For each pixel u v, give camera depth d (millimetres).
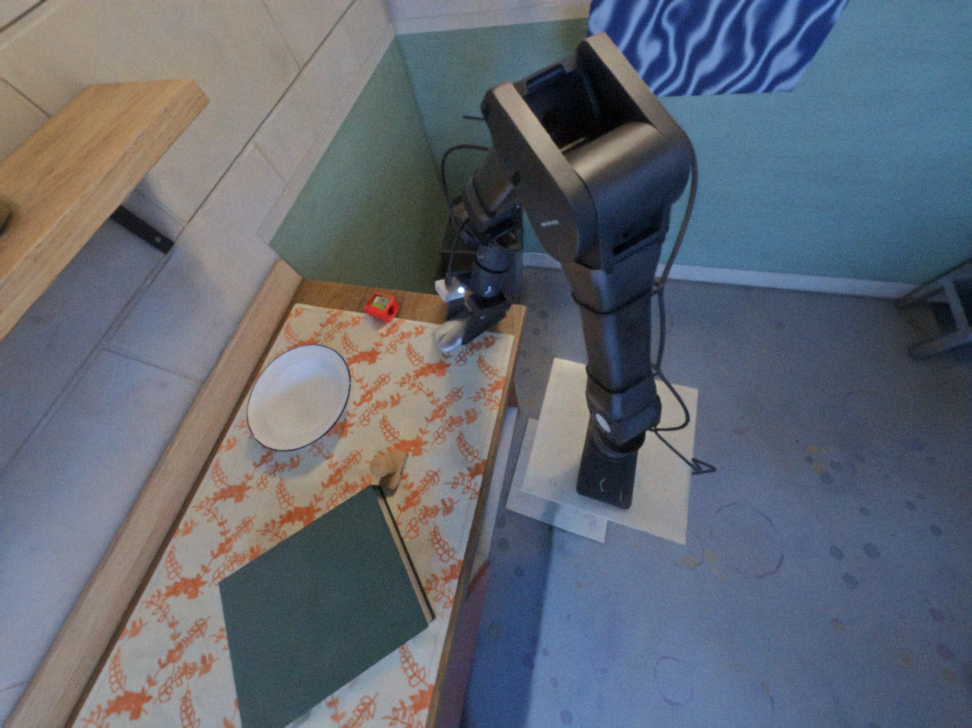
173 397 552
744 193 1144
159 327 517
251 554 525
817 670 993
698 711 998
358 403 604
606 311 250
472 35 919
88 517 471
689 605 1101
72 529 457
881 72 795
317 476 560
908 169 964
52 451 426
